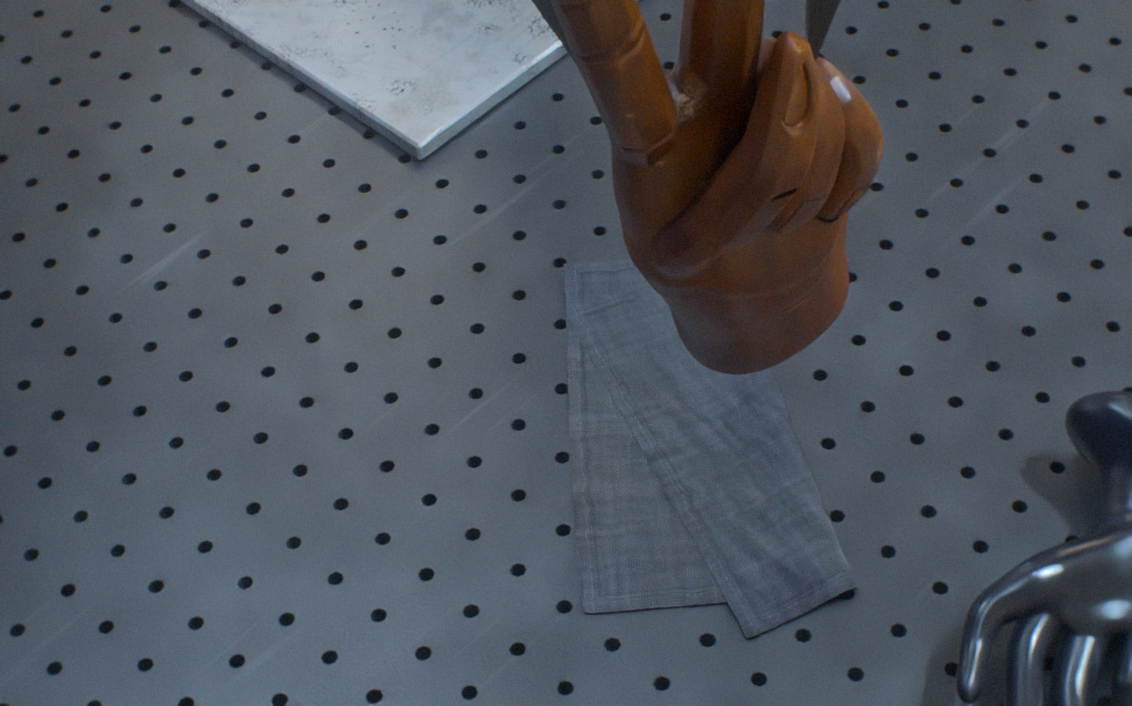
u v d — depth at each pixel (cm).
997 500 76.6
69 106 95.4
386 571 76.6
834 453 78.6
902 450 78.5
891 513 76.5
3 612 76.6
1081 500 76.3
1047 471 77.3
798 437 79.3
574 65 94.5
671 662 73.0
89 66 97.2
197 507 79.2
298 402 82.3
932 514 77.0
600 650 73.6
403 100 92.2
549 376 82.2
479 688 72.9
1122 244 84.6
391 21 96.0
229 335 85.0
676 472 78.3
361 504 78.7
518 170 90.2
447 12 96.1
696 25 46.8
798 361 81.8
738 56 47.6
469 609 75.5
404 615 75.2
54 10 100.3
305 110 93.9
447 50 94.3
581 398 81.2
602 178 89.5
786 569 74.7
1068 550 70.5
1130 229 85.3
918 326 82.5
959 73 92.3
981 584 74.2
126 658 74.8
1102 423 73.3
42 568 77.8
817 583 74.0
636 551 76.2
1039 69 92.1
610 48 44.7
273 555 77.4
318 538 77.8
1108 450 73.3
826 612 73.9
